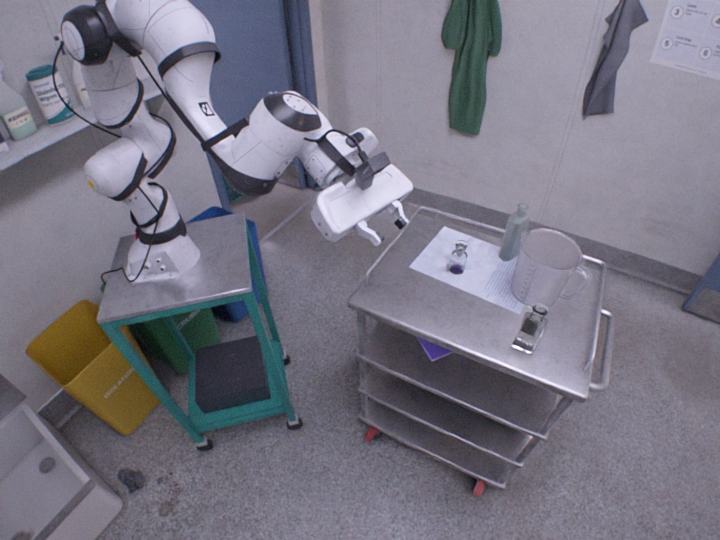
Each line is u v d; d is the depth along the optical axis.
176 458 1.508
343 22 2.252
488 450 1.161
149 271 1.023
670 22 1.426
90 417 1.629
